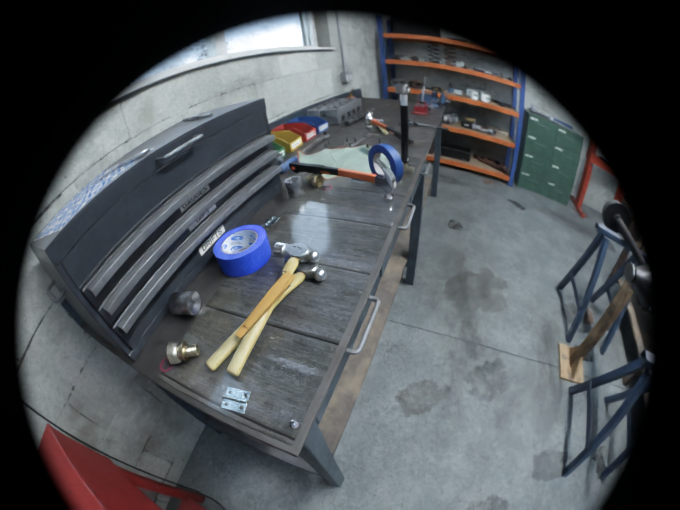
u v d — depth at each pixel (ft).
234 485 3.742
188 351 1.462
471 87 6.826
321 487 3.683
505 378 4.314
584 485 2.849
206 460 3.984
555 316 4.898
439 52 6.015
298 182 2.330
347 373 3.974
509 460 3.513
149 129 1.911
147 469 3.086
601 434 2.451
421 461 3.756
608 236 3.057
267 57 2.770
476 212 7.158
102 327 1.263
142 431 2.982
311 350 1.492
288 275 1.608
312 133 3.556
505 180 8.560
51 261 0.818
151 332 1.660
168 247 1.515
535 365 4.355
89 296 1.118
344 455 3.938
